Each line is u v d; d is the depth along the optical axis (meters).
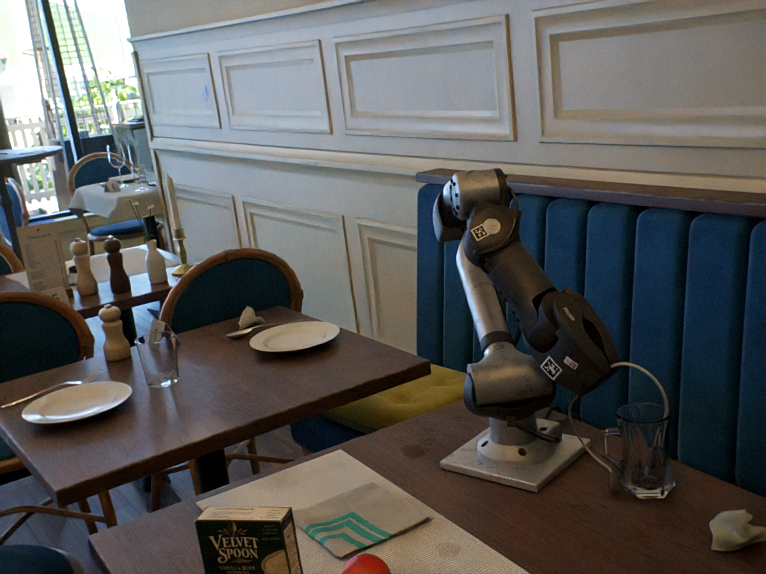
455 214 1.335
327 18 2.824
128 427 1.643
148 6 4.068
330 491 1.310
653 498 1.199
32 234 2.564
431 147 2.536
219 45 3.539
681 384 1.798
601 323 1.243
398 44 2.551
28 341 2.239
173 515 1.308
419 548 1.142
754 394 1.662
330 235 3.165
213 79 3.664
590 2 1.942
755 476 1.681
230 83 3.547
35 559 1.774
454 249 2.350
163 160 4.377
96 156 5.407
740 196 1.695
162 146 4.279
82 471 1.490
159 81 4.181
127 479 1.492
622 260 1.886
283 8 3.065
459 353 2.377
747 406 1.677
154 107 4.310
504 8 2.167
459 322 2.364
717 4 1.703
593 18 1.947
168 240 4.552
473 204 1.310
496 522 1.183
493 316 1.376
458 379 2.220
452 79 2.398
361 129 2.811
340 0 2.699
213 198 3.962
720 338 1.707
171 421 1.644
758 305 1.636
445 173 2.399
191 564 1.178
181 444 1.541
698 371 1.755
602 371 1.207
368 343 1.924
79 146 6.918
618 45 1.918
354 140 2.870
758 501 1.169
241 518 1.082
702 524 1.132
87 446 1.585
